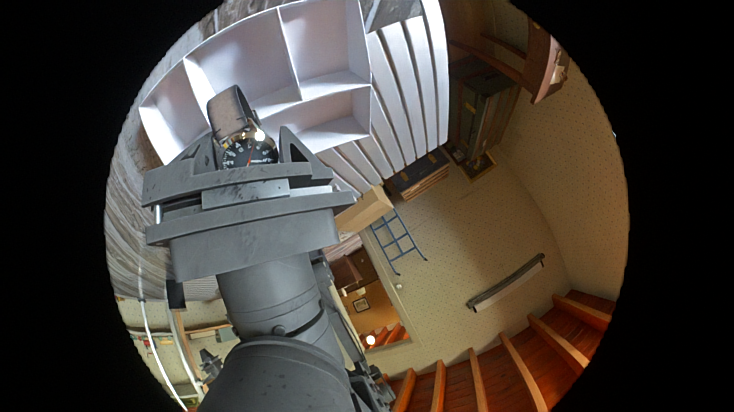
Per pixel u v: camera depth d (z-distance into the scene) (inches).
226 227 2.01
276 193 2.51
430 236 73.50
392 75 7.53
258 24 2.27
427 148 16.67
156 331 13.12
